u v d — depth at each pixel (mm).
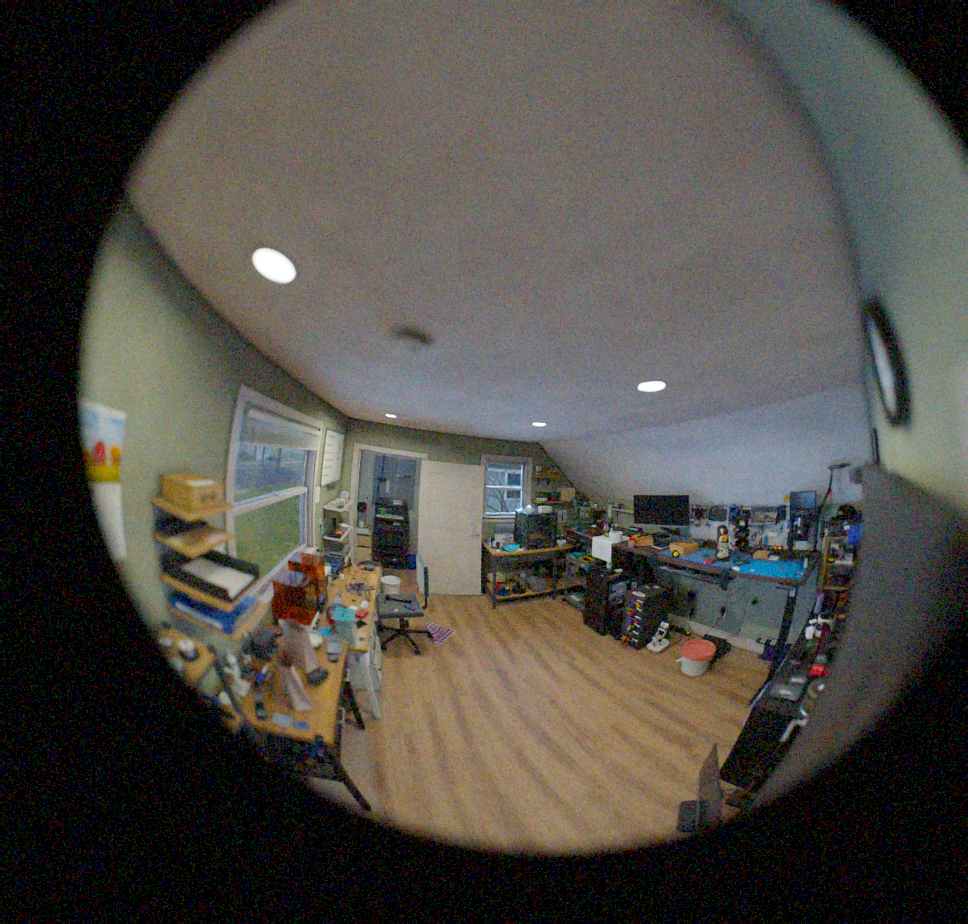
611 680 1441
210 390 524
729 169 253
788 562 1305
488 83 177
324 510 2081
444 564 3094
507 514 3900
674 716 874
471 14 92
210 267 313
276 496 1153
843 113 65
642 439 2635
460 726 812
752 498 1997
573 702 1183
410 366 1077
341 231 365
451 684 1260
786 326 610
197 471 419
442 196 335
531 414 1981
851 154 102
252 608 354
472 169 295
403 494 4392
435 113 205
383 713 715
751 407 1606
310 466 1808
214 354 530
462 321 717
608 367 1016
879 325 246
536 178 315
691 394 1331
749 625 1554
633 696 1194
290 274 439
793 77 85
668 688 1214
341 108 158
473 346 875
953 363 63
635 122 221
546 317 691
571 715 1033
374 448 3157
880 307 250
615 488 3606
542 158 283
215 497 408
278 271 418
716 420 1895
